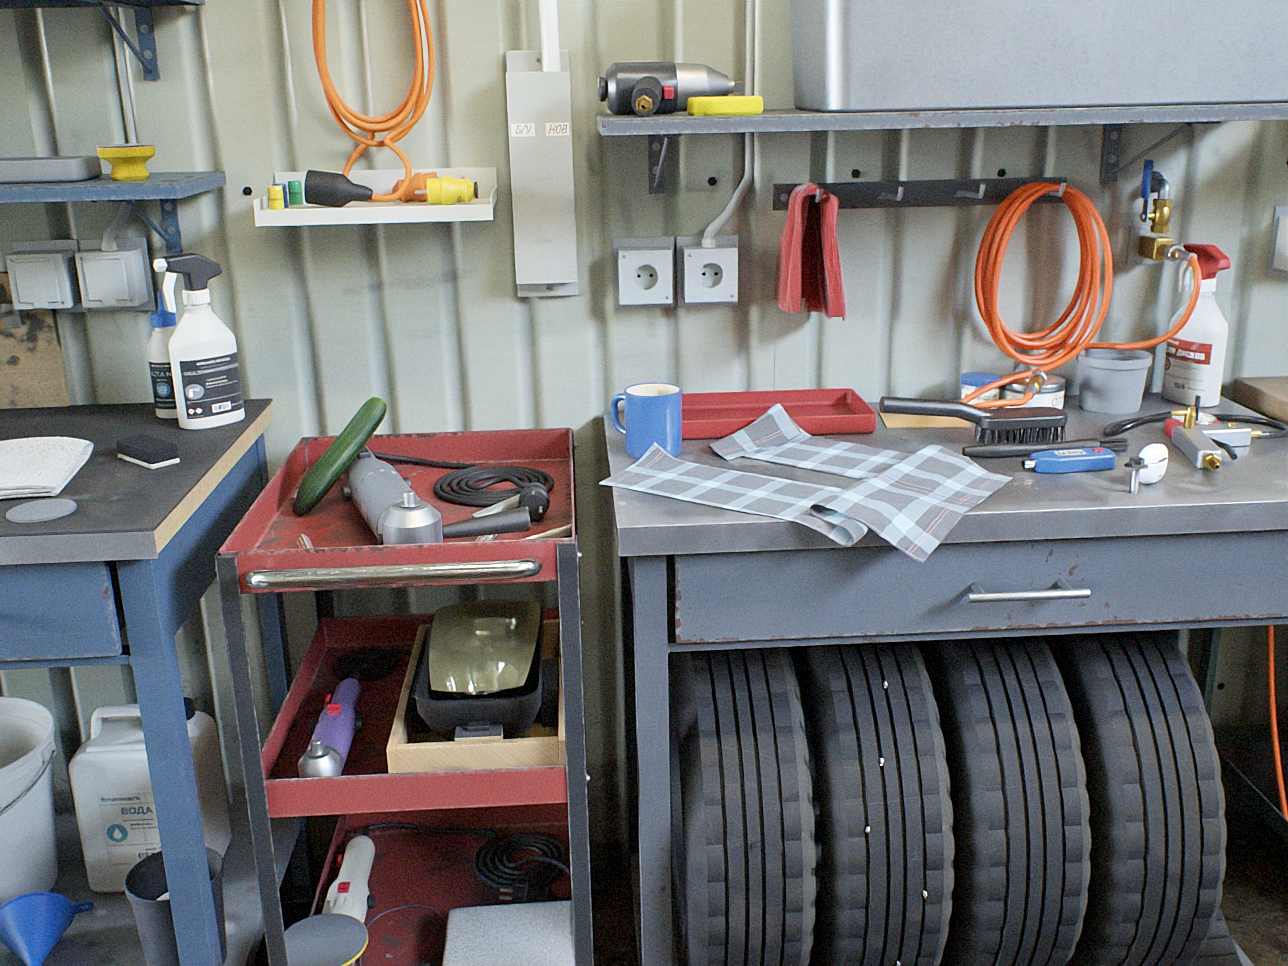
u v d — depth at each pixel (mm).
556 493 1797
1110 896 1656
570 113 1803
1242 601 1580
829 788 1635
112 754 1854
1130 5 1559
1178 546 1551
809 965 1804
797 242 1822
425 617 2024
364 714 1809
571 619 1500
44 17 1772
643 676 1570
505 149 1866
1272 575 1571
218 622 2068
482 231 1900
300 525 1688
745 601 1538
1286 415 1896
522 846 2078
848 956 1658
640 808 1628
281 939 1612
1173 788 1633
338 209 1730
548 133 1809
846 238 1937
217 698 2111
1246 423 1850
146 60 1791
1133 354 1960
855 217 1928
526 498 1668
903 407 1735
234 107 1825
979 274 1944
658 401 1701
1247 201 1970
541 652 1729
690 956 1680
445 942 1802
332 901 1858
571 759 1558
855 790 1619
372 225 1900
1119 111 1586
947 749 1726
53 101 1808
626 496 1583
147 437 1654
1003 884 1625
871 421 1829
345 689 1778
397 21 1802
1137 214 1954
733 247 1891
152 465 1598
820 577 1534
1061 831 1621
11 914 1753
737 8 1829
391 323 1936
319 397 1972
